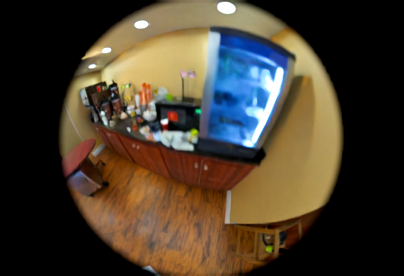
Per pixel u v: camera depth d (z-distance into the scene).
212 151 0.660
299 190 0.173
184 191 1.120
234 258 0.306
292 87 0.274
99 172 0.786
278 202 0.265
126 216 0.585
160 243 0.448
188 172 0.878
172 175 1.101
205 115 0.470
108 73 0.800
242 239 0.528
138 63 0.746
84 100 0.534
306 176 0.163
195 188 1.179
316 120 0.145
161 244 0.440
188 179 1.011
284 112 0.376
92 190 0.487
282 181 0.304
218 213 0.879
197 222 0.768
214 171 0.758
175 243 0.493
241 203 0.651
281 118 0.408
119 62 0.690
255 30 0.285
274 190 0.338
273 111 0.360
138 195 0.908
